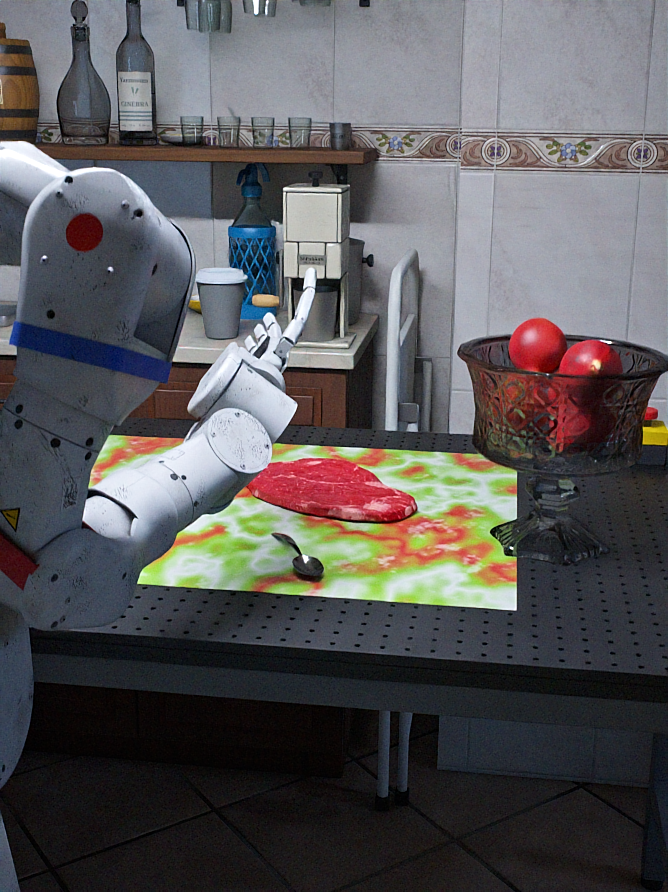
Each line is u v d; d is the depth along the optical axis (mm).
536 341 1391
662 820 1864
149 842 2150
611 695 1117
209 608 1236
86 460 930
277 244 2433
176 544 1412
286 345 1347
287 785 2336
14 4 2372
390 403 2025
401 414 2050
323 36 2305
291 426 1937
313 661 1153
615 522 1506
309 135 2362
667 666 1119
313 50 2315
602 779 2350
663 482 1669
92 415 916
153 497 1078
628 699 1115
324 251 2037
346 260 2109
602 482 1666
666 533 1469
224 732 2309
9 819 2214
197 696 2286
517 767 2370
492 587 1296
